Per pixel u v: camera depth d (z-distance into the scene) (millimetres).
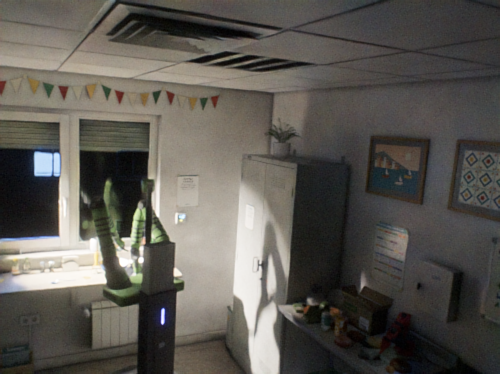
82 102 3692
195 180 4238
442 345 2696
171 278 3076
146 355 3010
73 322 3961
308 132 3923
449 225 2639
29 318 3777
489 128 2404
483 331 2453
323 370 3440
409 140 2876
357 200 3362
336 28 1497
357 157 3355
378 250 3165
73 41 2092
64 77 3602
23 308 3759
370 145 3199
